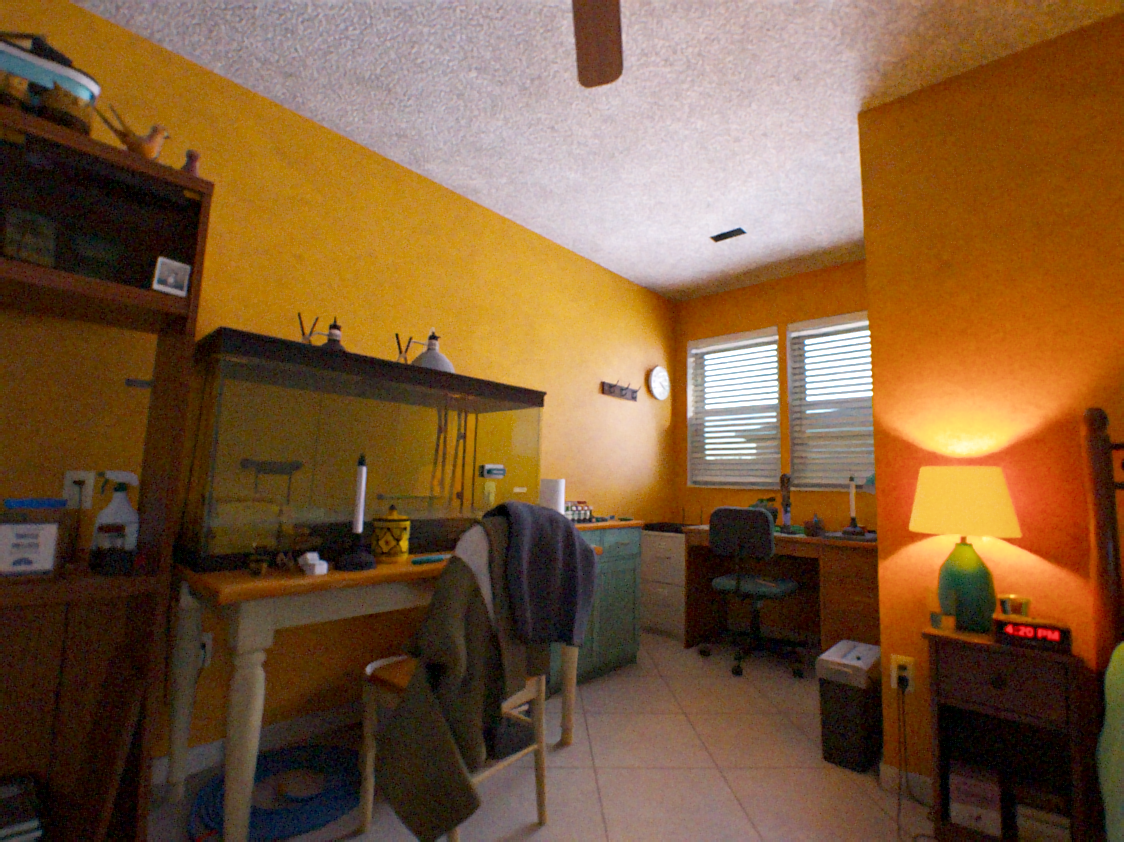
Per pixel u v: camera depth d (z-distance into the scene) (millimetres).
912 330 1847
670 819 1577
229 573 1335
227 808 1187
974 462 1687
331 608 1385
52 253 1290
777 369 3698
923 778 1675
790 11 1608
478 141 2297
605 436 3510
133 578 1277
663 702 2440
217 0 1613
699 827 1542
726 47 1755
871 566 2607
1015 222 1675
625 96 2001
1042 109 1653
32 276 1170
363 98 2044
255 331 1971
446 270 2638
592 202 2781
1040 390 1593
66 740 1472
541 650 1477
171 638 1721
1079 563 1492
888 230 1932
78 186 1447
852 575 2660
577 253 3409
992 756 1540
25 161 1327
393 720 1139
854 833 1521
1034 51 1680
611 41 1407
